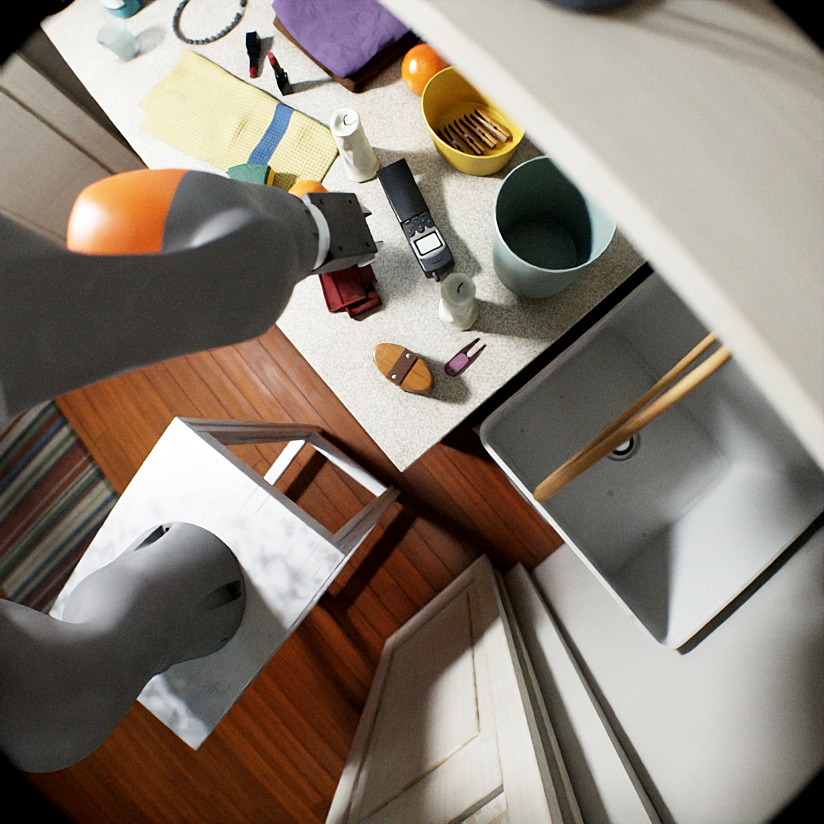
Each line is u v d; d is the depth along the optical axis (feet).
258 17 2.478
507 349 2.285
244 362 5.461
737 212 0.588
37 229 4.255
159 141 2.482
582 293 2.270
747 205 0.587
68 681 1.323
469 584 4.640
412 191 2.258
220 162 2.432
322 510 5.313
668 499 3.310
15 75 2.845
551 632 3.305
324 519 5.307
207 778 5.269
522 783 1.699
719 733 1.773
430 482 5.237
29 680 1.235
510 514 5.157
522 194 2.055
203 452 2.586
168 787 5.300
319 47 2.285
